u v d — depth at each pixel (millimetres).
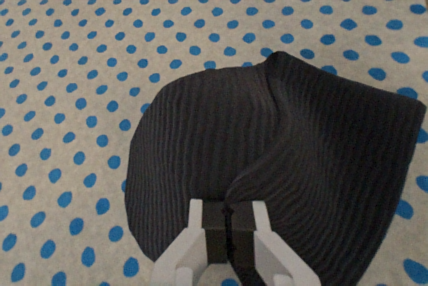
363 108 207
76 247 207
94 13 324
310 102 209
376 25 252
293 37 262
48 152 250
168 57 277
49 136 257
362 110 206
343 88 214
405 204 186
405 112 200
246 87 183
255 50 263
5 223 225
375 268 173
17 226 222
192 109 170
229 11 291
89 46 303
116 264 196
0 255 215
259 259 124
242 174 150
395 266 172
